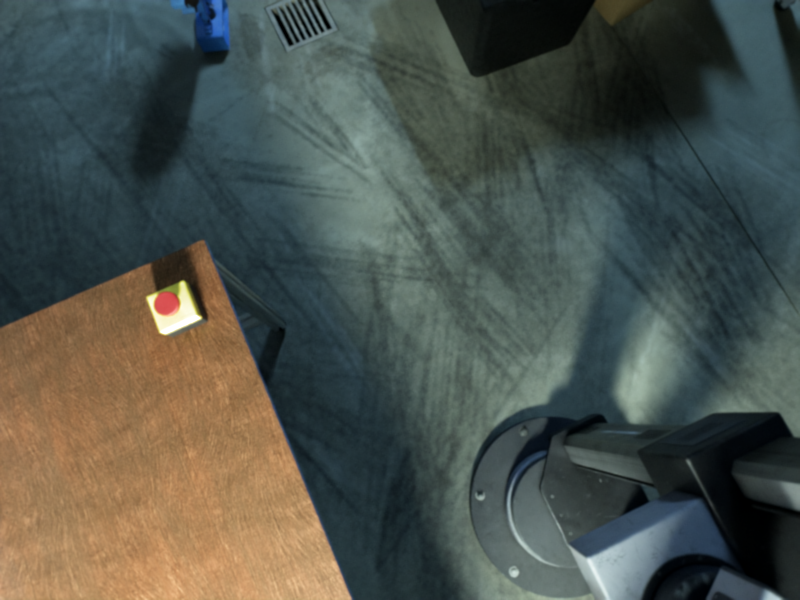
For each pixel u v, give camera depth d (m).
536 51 1.890
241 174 1.855
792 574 0.739
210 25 1.873
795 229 1.793
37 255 1.806
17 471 0.948
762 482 0.704
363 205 1.827
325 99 1.909
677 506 0.782
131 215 1.830
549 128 1.876
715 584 0.680
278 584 0.906
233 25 1.973
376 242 1.801
